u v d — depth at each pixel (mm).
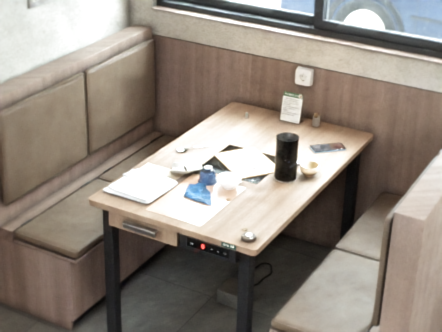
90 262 4105
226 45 4693
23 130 4021
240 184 3904
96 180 4548
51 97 4152
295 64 4532
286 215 3664
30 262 4088
